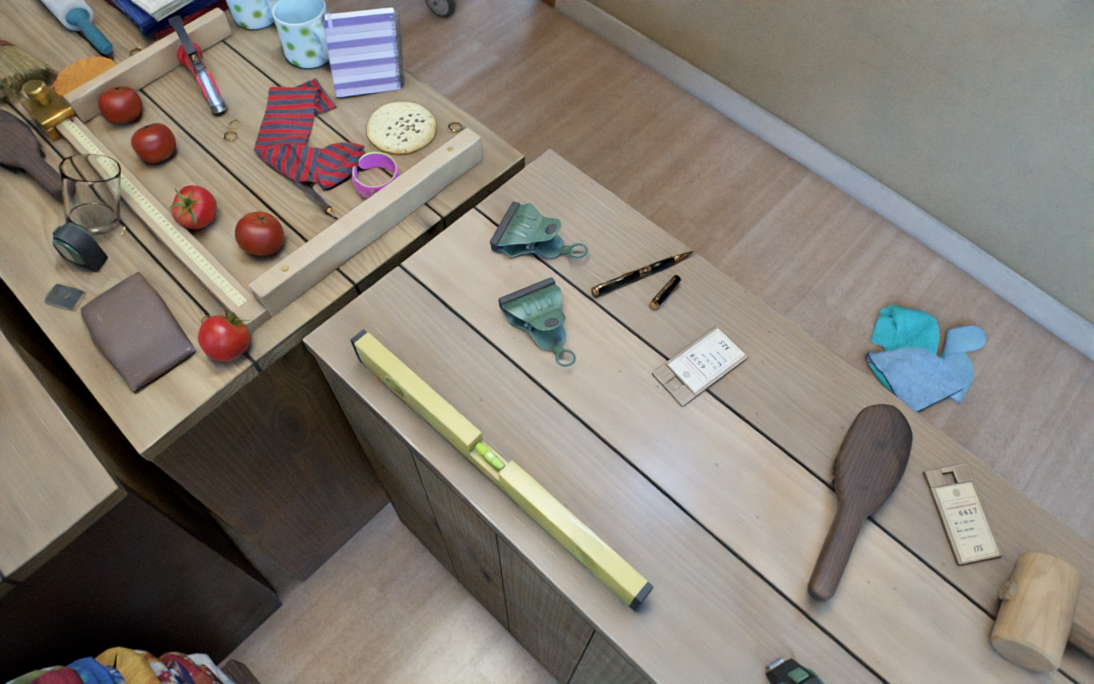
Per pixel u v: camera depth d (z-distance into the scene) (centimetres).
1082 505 176.5
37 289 102.4
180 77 123.7
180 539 113.1
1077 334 195.1
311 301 102.6
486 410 91.0
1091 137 162.3
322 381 117.2
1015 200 185.4
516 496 82.8
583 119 234.7
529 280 100.6
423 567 165.7
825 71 202.0
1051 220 181.5
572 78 243.6
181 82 123.1
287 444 121.1
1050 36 155.2
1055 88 161.0
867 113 201.1
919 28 174.6
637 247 103.8
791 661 75.1
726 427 90.8
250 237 101.3
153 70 121.5
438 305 98.2
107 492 90.6
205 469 107.7
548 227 99.9
